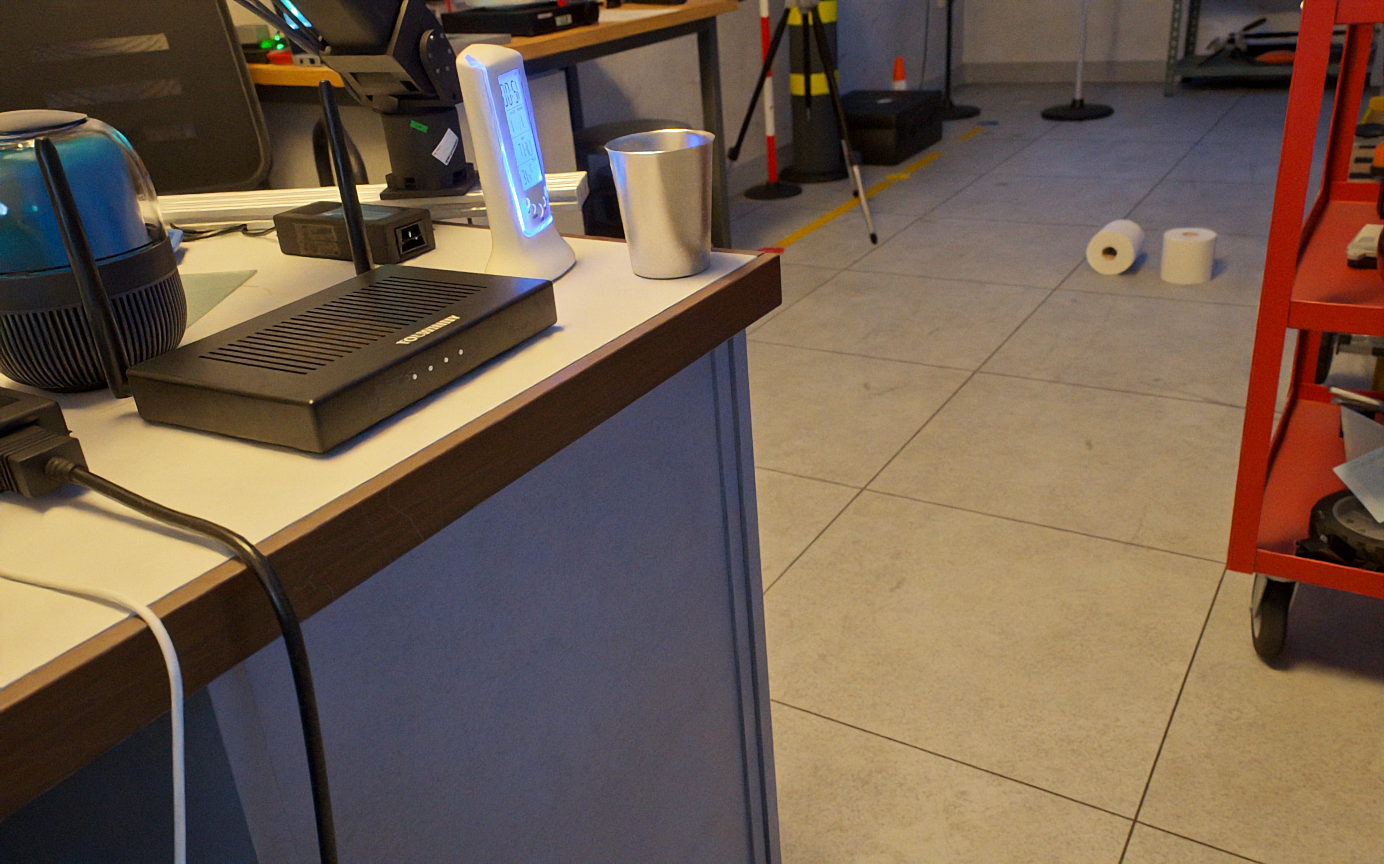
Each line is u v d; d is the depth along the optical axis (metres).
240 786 0.495
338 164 0.701
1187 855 1.268
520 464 0.582
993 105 5.427
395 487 0.510
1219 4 5.355
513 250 0.754
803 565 1.856
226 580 0.443
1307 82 1.219
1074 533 1.884
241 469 0.532
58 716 0.396
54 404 0.541
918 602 1.736
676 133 0.769
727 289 0.734
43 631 0.419
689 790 0.855
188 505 0.502
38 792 0.394
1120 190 3.831
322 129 1.960
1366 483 1.513
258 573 0.447
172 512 0.473
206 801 0.515
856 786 1.394
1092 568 1.787
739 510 0.846
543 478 0.646
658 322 0.676
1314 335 1.839
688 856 0.869
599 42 2.478
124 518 0.496
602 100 3.505
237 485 0.517
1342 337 2.050
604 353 0.635
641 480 0.733
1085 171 4.109
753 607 0.882
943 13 5.718
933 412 2.355
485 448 0.557
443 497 0.537
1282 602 1.497
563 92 2.457
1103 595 1.719
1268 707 1.474
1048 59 5.828
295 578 0.471
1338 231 1.620
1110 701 1.503
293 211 0.874
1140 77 5.629
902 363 2.610
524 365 0.627
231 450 0.552
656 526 0.757
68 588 0.440
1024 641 1.630
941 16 5.703
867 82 5.098
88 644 0.410
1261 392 1.361
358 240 0.719
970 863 1.276
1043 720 1.478
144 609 0.420
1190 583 1.733
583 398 0.619
